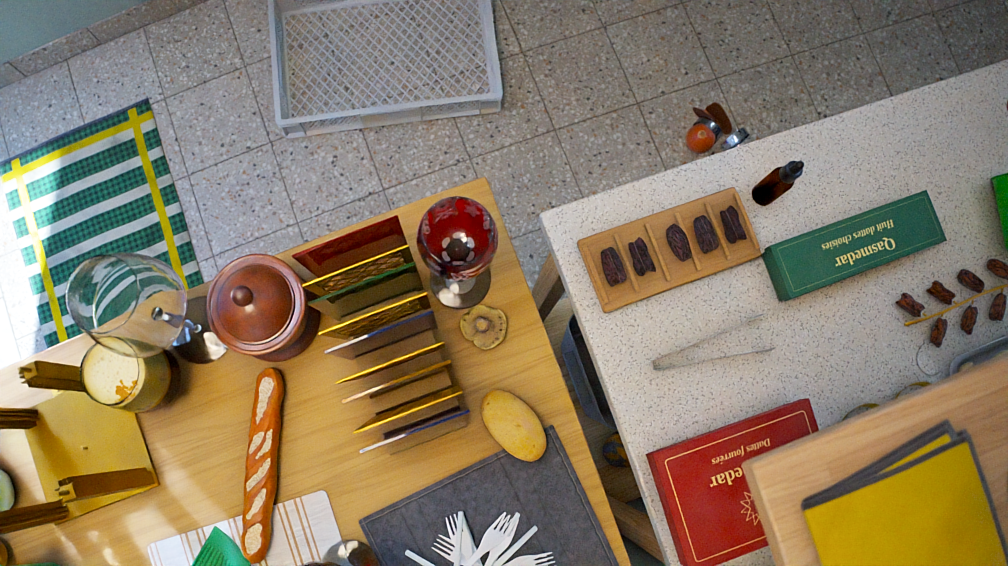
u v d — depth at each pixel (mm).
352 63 1697
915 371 803
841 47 1699
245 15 1704
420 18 1702
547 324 1469
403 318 771
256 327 699
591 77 1695
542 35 1700
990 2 1704
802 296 807
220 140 1691
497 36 1700
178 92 1697
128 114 1689
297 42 1701
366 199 1684
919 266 808
